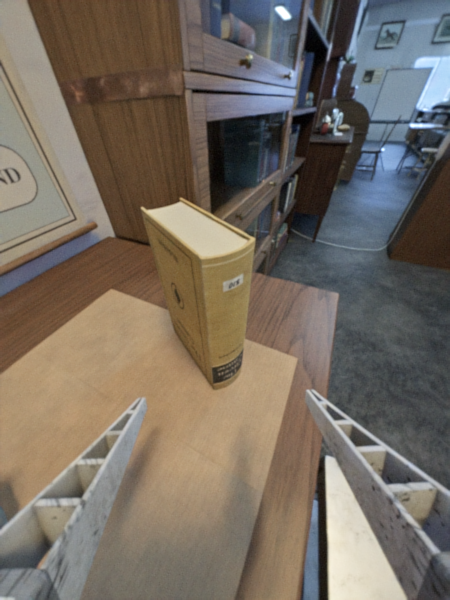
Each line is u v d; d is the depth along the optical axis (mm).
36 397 271
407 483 66
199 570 164
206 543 175
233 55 410
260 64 520
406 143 6795
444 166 1455
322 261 1993
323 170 1808
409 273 1813
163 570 164
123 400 265
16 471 214
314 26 897
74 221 503
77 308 398
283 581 161
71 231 504
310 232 2438
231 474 208
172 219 190
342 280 1774
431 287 1671
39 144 402
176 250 168
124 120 400
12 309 402
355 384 1125
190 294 184
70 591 51
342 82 3103
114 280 459
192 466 214
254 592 158
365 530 306
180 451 223
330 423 87
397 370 1173
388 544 57
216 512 188
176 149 391
